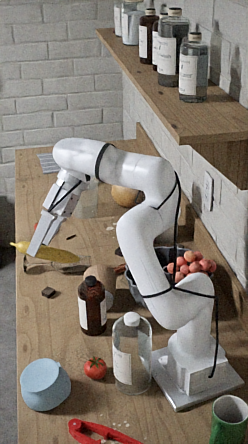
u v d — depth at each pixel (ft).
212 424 3.701
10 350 8.773
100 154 3.769
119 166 3.812
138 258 3.575
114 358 4.113
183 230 6.394
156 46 5.340
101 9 9.502
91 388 4.268
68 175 4.103
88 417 4.017
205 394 4.123
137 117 9.116
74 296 5.321
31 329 4.904
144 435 3.864
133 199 6.739
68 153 3.928
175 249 3.691
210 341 4.286
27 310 5.145
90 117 10.458
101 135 10.687
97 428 3.853
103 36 7.209
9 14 9.265
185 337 4.066
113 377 4.367
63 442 3.826
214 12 4.909
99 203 7.046
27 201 7.142
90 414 4.042
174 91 4.837
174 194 3.747
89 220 6.655
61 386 4.044
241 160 4.366
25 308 5.172
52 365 4.133
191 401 4.066
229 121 4.099
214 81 5.087
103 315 4.744
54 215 4.109
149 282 3.599
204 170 5.708
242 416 3.775
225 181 5.132
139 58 6.015
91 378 4.299
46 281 5.552
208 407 4.073
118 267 5.661
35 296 5.334
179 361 4.102
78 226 6.532
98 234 6.356
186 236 6.277
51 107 10.221
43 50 9.672
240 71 4.426
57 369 4.081
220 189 5.271
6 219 11.231
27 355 4.610
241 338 4.735
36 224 6.332
